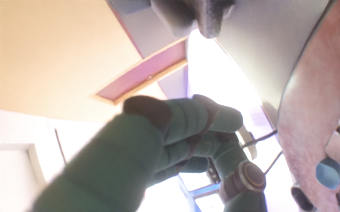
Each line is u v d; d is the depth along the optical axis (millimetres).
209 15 640
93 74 1717
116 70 1960
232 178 95
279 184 1372
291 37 522
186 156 111
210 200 784
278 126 421
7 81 720
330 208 133
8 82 740
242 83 1404
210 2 556
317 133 225
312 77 196
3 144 751
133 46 1689
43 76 1118
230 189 92
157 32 1671
